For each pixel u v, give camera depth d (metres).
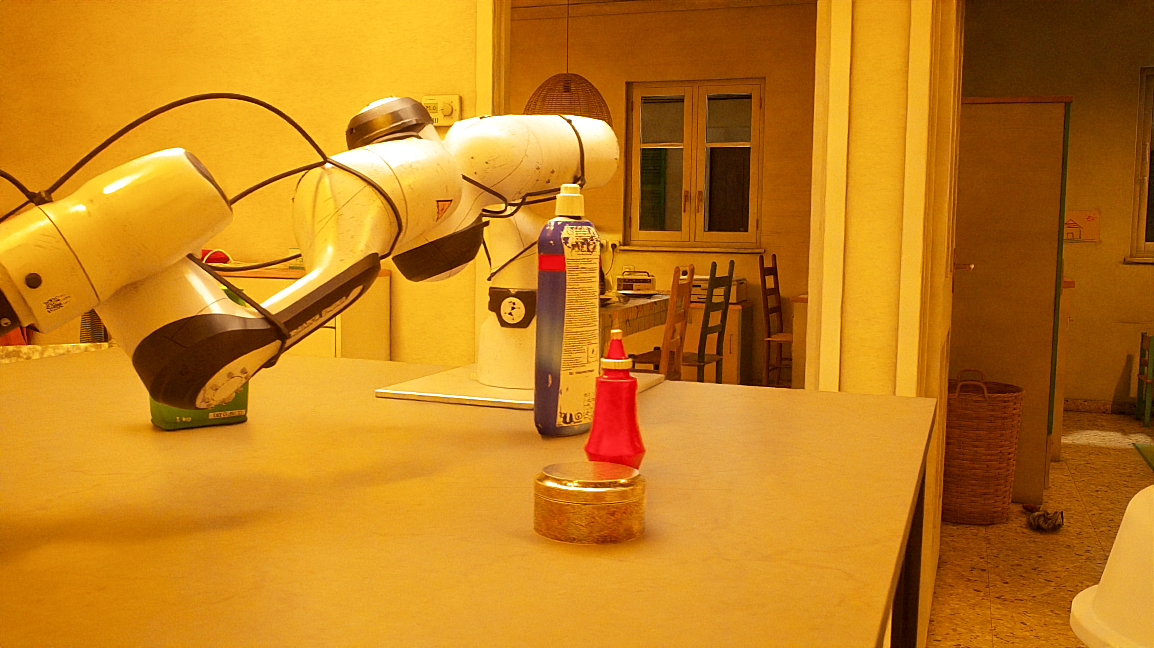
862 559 0.780
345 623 0.644
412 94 3.092
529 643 0.617
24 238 0.769
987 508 4.062
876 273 2.678
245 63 3.286
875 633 0.638
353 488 0.969
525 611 0.668
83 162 0.817
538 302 1.206
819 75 2.784
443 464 1.070
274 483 0.982
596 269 1.226
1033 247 4.299
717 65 7.258
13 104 3.637
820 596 0.701
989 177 4.334
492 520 0.872
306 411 1.353
